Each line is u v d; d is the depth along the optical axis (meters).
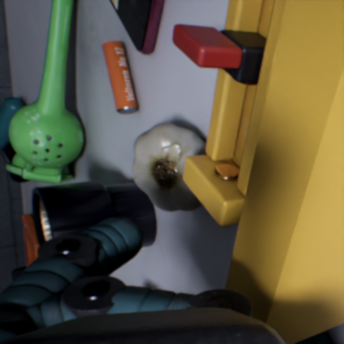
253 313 0.161
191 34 0.174
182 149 0.261
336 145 0.124
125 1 0.316
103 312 0.127
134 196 0.361
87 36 0.411
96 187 0.347
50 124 0.428
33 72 0.583
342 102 0.115
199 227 0.314
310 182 0.126
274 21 0.175
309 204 0.132
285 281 0.148
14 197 1.873
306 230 0.138
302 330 0.174
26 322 0.119
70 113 0.448
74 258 0.144
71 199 0.331
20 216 1.934
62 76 0.424
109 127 0.411
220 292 0.137
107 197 0.344
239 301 0.134
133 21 0.312
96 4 0.381
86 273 0.146
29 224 0.713
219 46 0.173
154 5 0.290
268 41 0.180
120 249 0.161
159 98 0.324
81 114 0.465
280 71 0.126
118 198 0.353
